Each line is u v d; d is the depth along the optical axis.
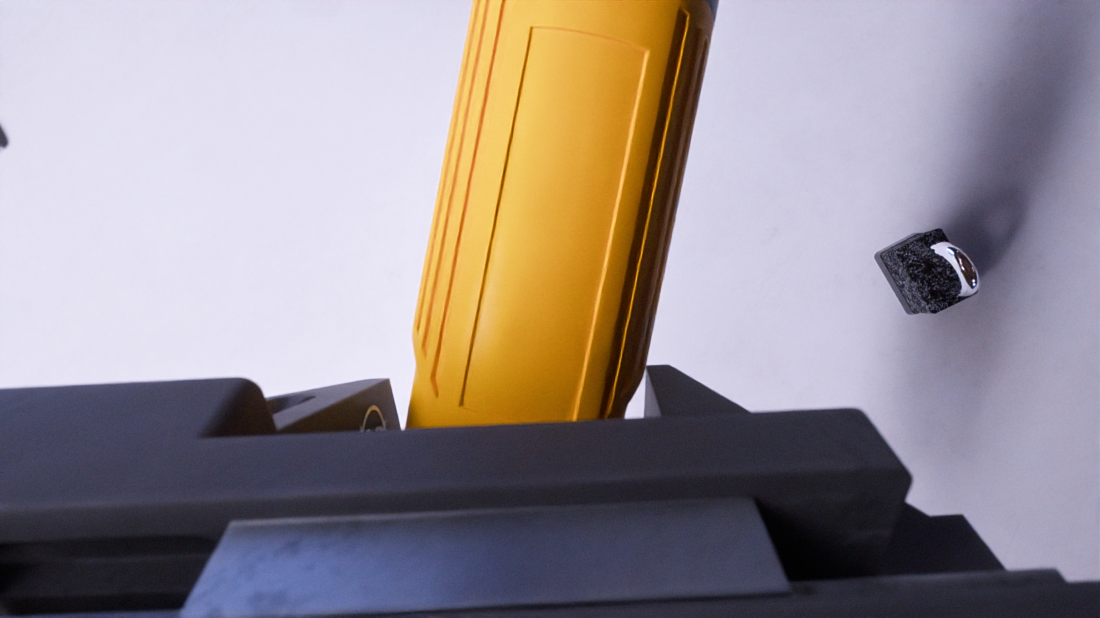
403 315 0.400
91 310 0.458
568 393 0.083
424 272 0.092
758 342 0.350
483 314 0.082
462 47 0.383
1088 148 0.309
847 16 0.332
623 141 0.081
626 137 0.082
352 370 0.410
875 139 0.332
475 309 0.082
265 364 0.425
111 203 0.450
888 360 0.335
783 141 0.343
